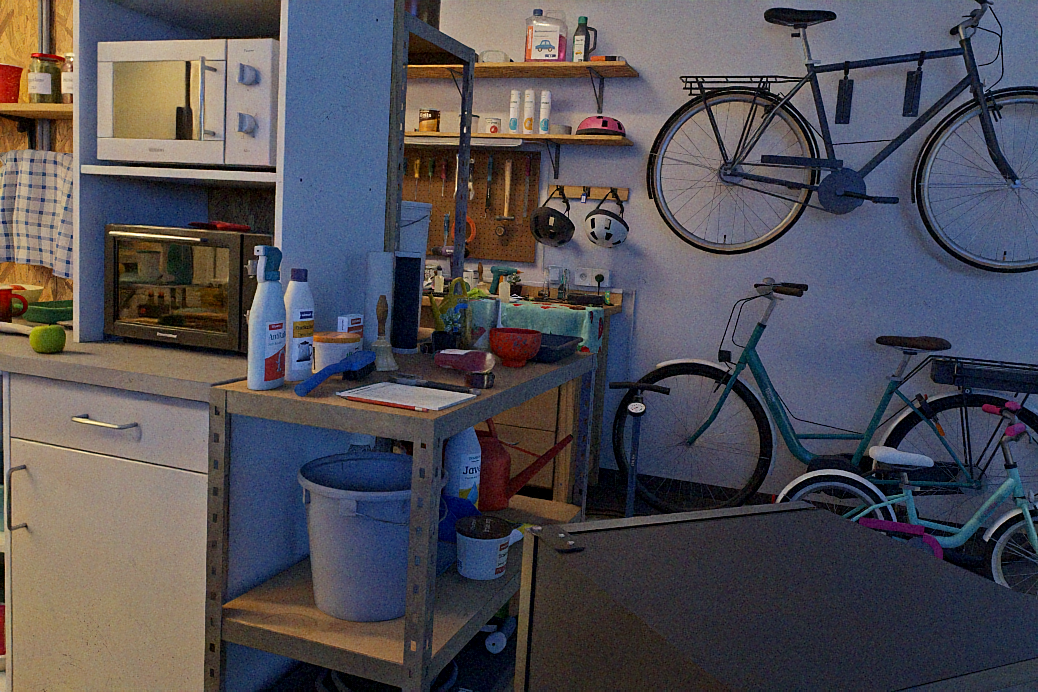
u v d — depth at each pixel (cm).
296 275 163.2
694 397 409.1
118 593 175.2
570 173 420.2
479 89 432.7
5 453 182.8
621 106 408.5
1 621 203.6
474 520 188.5
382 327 183.9
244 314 182.2
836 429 388.0
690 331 406.9
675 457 414.9
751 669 75.1
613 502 395.8
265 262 152.1
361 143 197.4
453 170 439.1
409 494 155.0
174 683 172.1
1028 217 325.4
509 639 204.0
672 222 372.6
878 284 376.3
